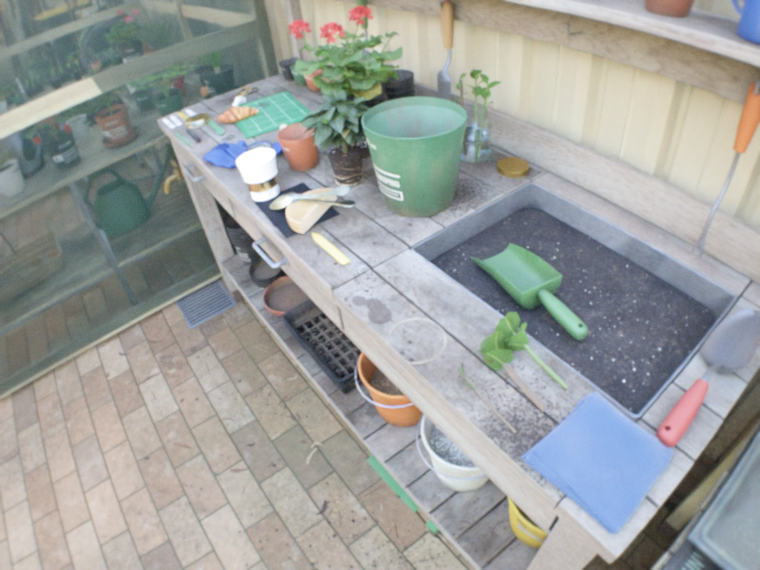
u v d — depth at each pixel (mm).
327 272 872
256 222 1047
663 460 536
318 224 983
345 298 818
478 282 900
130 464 1575
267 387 1785
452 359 705
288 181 1127
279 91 1611
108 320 1989
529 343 712
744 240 734
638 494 512
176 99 1820
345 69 1019
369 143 891
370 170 1124
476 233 1006
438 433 1175
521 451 586
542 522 643
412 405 1235
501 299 863
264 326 2009
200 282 2181
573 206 967
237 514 1427
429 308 785
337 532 1363
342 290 834
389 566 1278
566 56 952
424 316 773
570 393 641
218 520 1414
